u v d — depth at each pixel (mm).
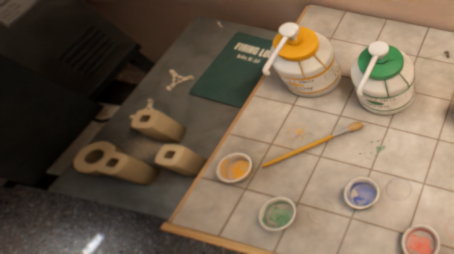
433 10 1011
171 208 958
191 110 1084
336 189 868
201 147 1030
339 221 836
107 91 1771
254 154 914
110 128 1066
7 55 1054
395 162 894
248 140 932
